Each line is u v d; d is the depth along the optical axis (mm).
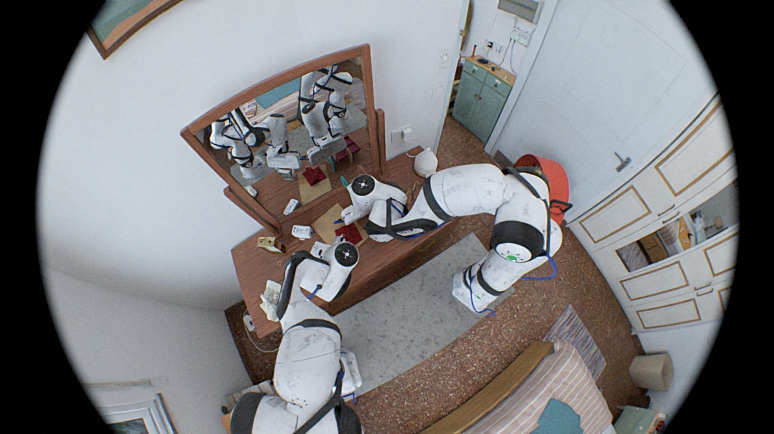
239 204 639
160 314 727
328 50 502
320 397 222
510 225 326
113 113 212
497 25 1361
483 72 1642
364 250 892
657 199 755
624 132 786
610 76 691
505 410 768
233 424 156
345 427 208
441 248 1705
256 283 820
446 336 819
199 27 249
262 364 1262
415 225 482
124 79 190
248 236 935
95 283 361
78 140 151
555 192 1111
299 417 201
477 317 849
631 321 1169
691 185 460
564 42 826
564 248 1648
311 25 413
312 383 223
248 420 168
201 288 973
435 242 1269
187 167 489
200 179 553
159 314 720
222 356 1031
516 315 1416
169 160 427
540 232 306
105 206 310
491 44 1534
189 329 896
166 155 410
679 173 534
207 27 262
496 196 352
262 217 782
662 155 628
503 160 1985
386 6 458
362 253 886
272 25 357
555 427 591
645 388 723
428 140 1210
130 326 479
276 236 910
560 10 710
